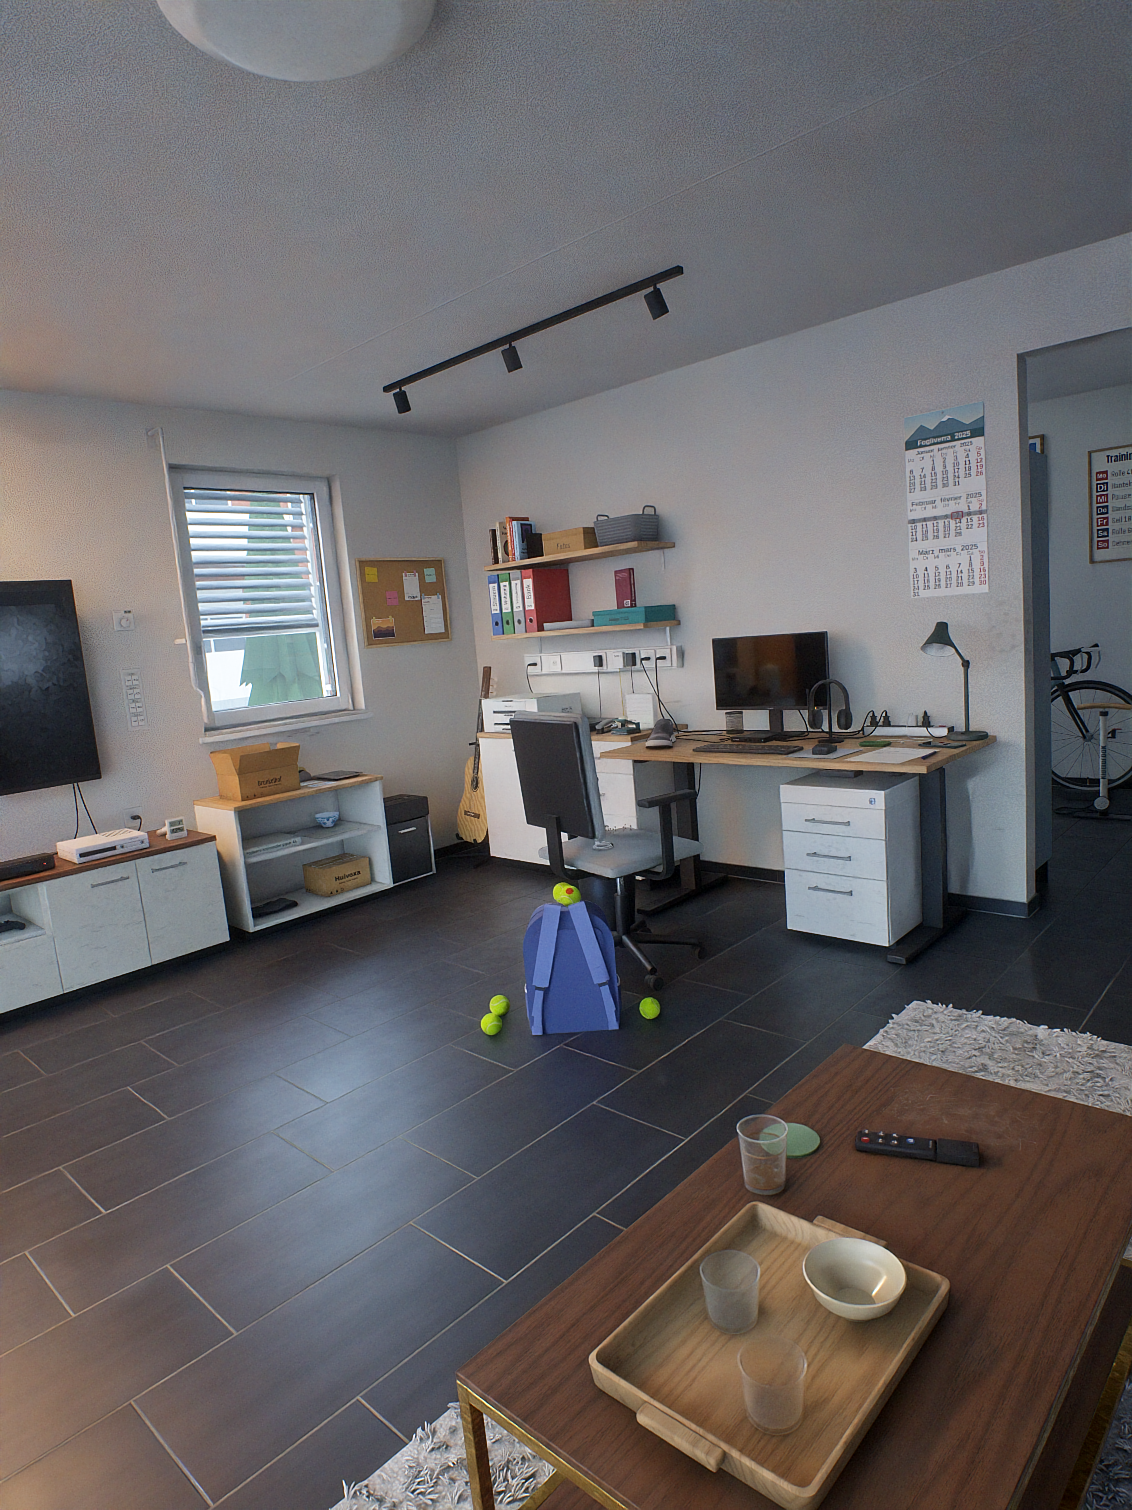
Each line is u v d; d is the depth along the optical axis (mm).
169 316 2944
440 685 5193
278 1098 2555
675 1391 971
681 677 4398
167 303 2834
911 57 1850
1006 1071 2329
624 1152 2153
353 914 4277
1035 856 3696
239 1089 2626
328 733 4663
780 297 3282
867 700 3769
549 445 4730
